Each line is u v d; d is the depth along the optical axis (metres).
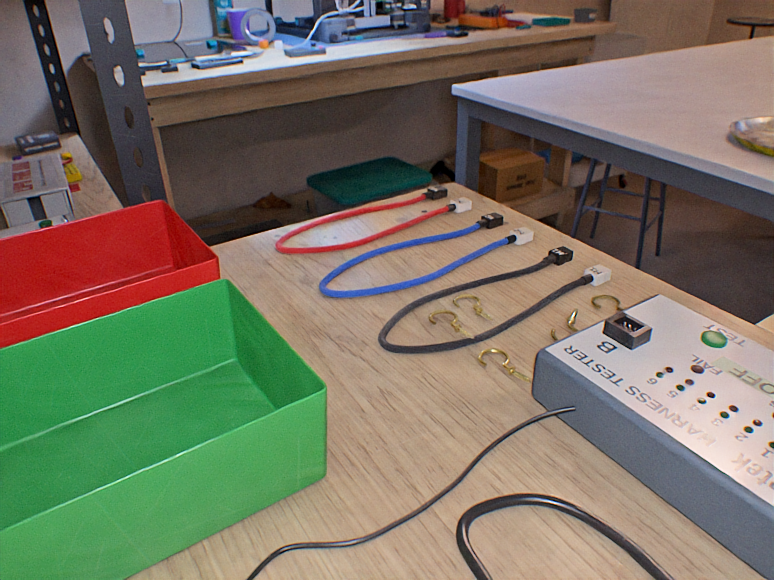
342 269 0.566
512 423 0.388
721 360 0.371
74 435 0.385
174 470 0.281
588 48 2.305
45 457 0.369
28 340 0.362
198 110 1.616
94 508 0.264
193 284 0.446
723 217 2.783
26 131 2.007
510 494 0.331
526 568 0.299
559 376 0.375
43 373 0.374
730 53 1.634
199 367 0.436
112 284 0.555
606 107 1.141
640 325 0.389
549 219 2.753
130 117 2.170
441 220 0.665
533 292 0.528
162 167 1.666
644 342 0.388
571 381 0.366
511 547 0.309
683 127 1.016
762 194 0.821
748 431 0.316
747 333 0.466
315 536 0.318
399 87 2.730
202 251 0.481
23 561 0.255
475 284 0.534
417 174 2.242
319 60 1.671
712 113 1.092
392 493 0.342
